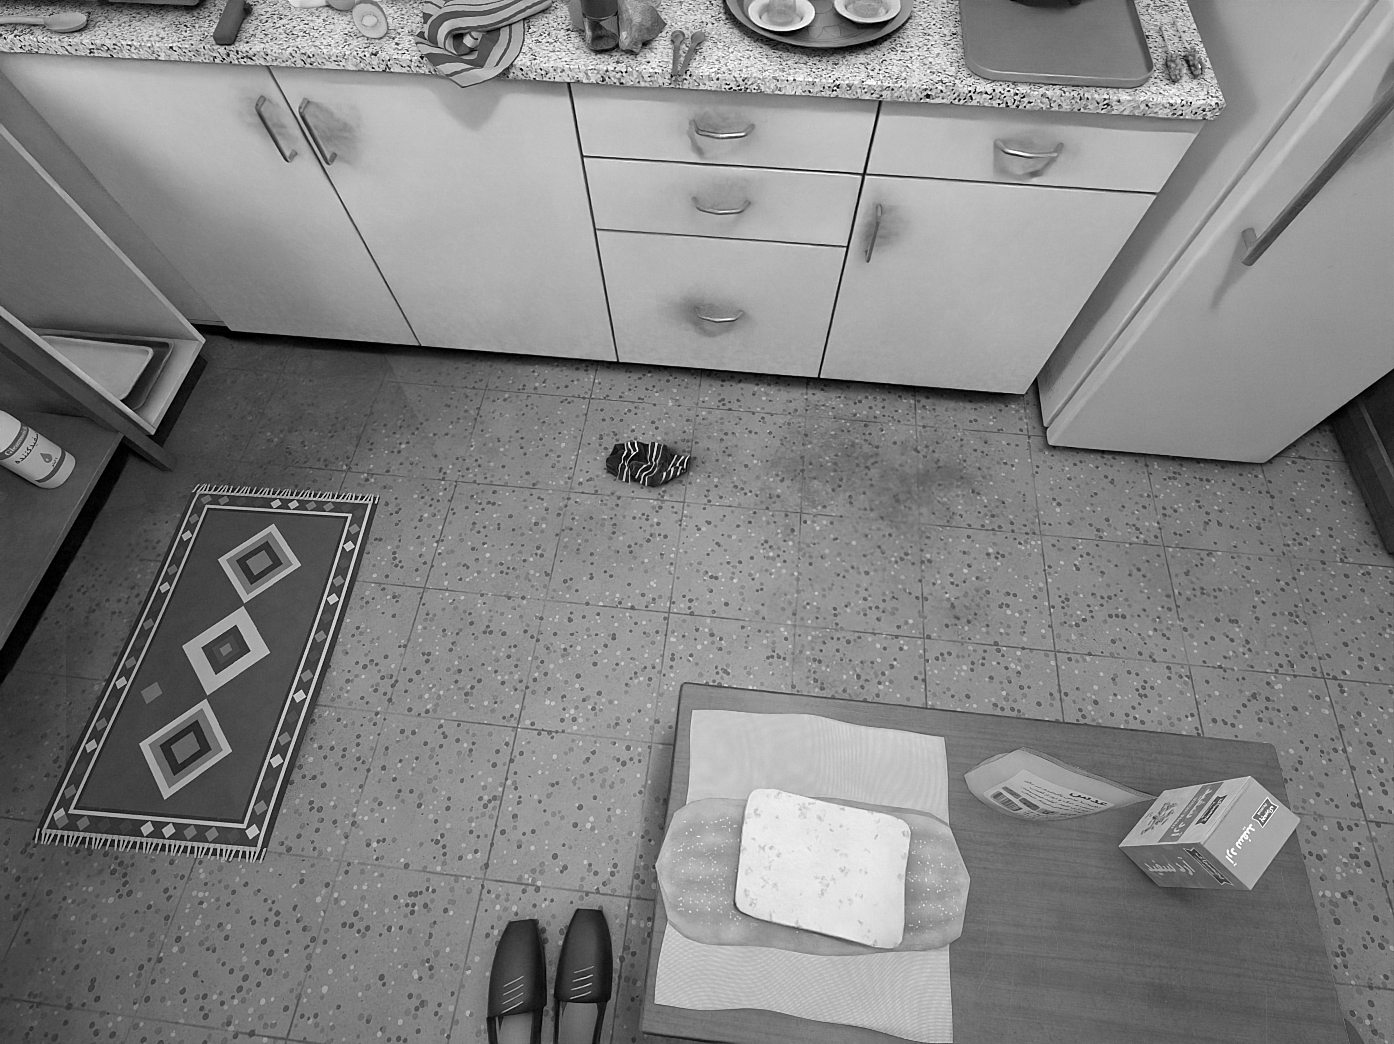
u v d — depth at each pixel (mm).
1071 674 1569
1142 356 1472
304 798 1464
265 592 1669
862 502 1773
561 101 1231
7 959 1335
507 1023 1270
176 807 1452
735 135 1218
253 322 1880
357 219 1521
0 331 1380
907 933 959
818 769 1074
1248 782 882
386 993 1307
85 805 1455
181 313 1910
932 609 1641
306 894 1382
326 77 1237
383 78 1228
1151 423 1667
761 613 1641
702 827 1019
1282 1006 932
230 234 1601
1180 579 1670
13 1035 1280
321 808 1454
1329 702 1535
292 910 1370
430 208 1473
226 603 1656
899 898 959
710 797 1057
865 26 1194
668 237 1474
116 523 1763
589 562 1704
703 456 1839
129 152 1426
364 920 1361
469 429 1884
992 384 1781
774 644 1606
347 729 1527
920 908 972
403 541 1734
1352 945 1327
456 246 1560
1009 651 1594
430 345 1887
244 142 1376
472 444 1862
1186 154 1302
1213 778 1064
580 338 1795
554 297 1672
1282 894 992
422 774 1484
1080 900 991
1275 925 975
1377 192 1095
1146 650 1592
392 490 1800
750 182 1335
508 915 1363
